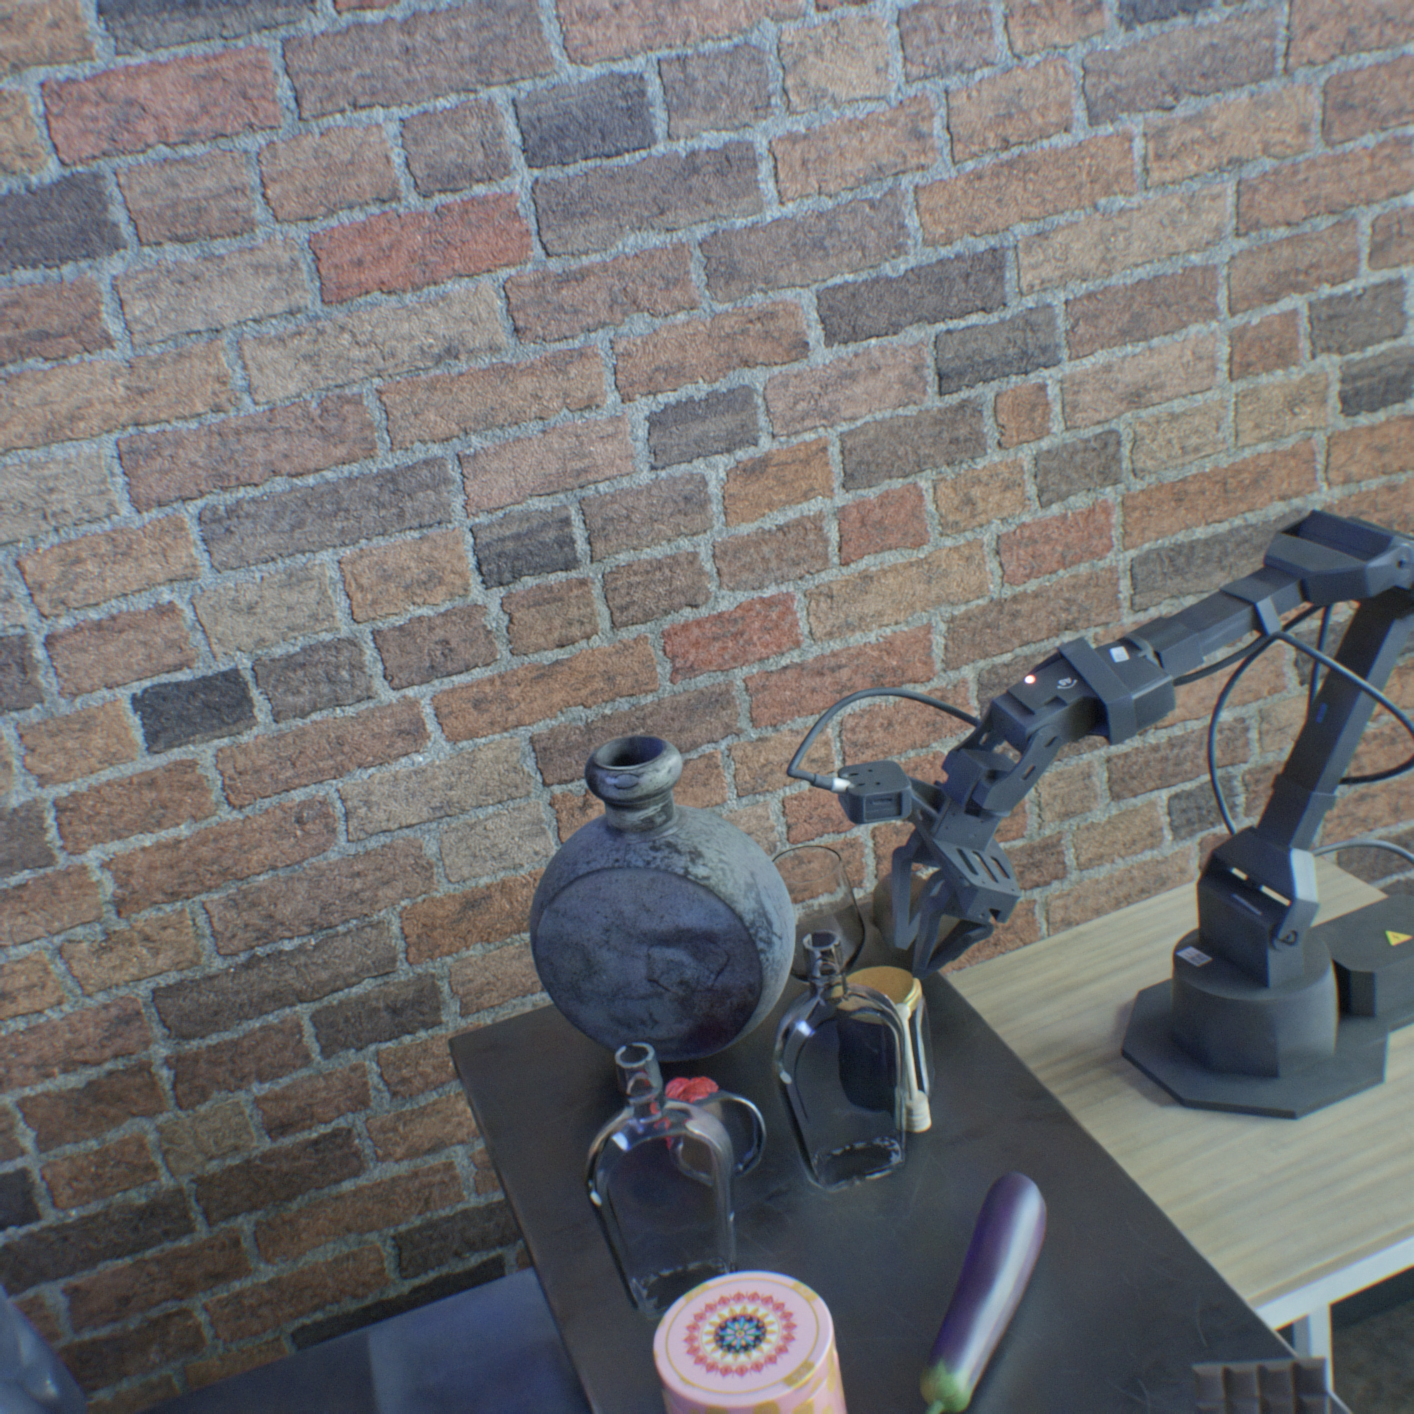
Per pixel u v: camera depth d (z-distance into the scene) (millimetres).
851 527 1857
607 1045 1529
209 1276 1936
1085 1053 1563
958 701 1974
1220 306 1900
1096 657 1338
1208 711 2086
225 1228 1921
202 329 1590
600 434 1737
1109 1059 1551
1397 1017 1527
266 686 1723
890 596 1901
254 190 1564
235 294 1588
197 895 1777
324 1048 1882
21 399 1565
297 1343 2002
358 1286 2001
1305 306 1933
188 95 1522
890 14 1682
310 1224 1953
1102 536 1956
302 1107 1898
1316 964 1487
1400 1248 1337
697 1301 1154
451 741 1803
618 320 1703
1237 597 1375
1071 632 1988
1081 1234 1287
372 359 1645
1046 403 1877
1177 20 1773
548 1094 1537
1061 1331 1209
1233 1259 1323
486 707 1801
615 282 1689
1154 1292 1227
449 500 1714
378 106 1571
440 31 1565
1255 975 1481
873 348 1794
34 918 1734
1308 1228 1339
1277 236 1892
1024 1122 1404
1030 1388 1171
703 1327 1133
